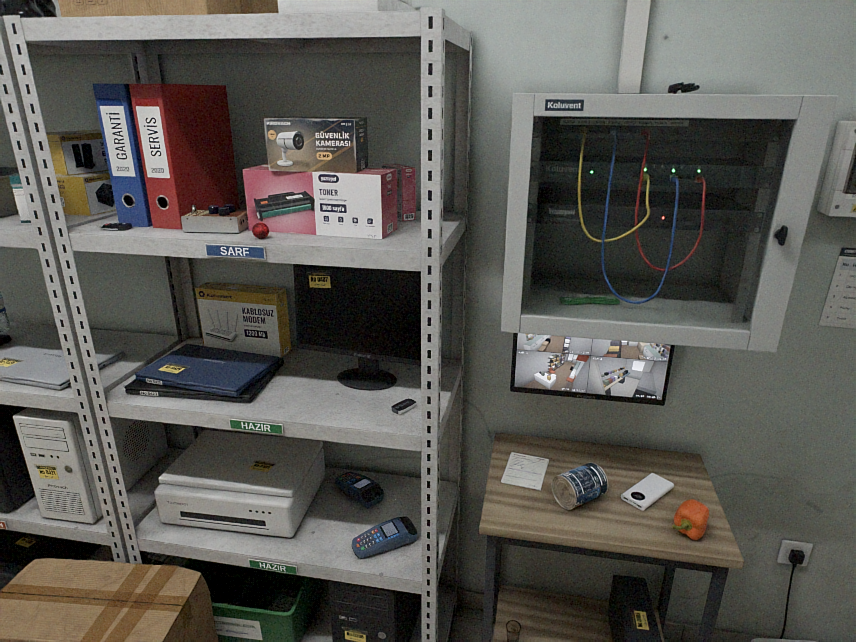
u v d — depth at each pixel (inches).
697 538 54.14
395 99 60.71
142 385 60.72
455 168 61.38
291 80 62.00
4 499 68.29
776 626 75.17
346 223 51.58
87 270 75.38
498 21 56.36
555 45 56.18
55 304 56.01
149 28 45.06
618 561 76.14
